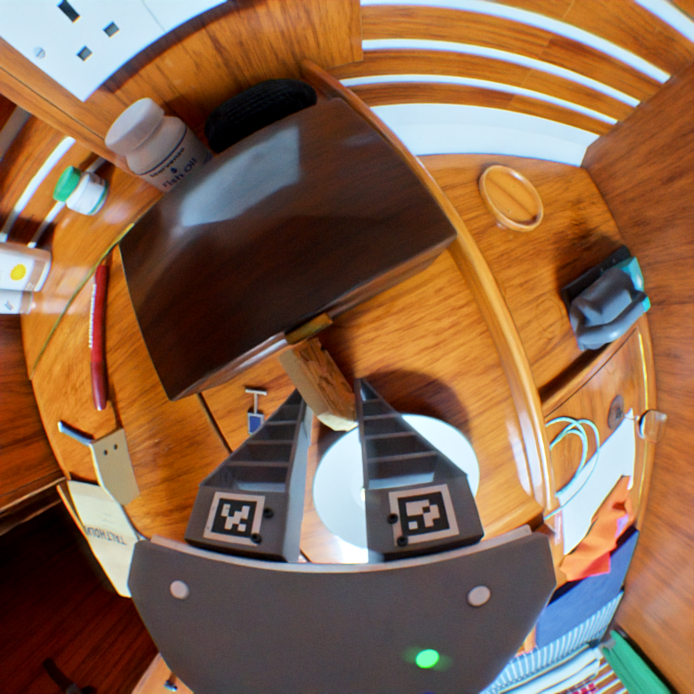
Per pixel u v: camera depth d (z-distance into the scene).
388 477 0.092
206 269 0.115
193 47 0.075
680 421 0.237
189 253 0.116
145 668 0.120
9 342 0.187
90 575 0.273
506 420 0.172
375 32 0.115
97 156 0.153
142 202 0.183
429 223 0.107
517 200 0.342
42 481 0.182
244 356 0.121
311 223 0.110
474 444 0.175
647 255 0.260
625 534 0.339
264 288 0.114
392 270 0.112
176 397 0.121
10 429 0.155
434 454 0.086
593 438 0.361
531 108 0.207
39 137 0.069
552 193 0.336
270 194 0.111
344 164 0.107
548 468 0.144
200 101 0.140
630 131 0.135
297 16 0.079
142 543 0.054
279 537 0.065
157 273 0.118
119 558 0.206
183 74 0.098
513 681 0.405
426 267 0.159
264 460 0.105
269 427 0.110
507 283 0.362
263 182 0.111
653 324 0.307
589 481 0.362
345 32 0.108
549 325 0.359
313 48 0.124
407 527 0.064
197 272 0.116
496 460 0.175
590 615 0.333
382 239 0.109
